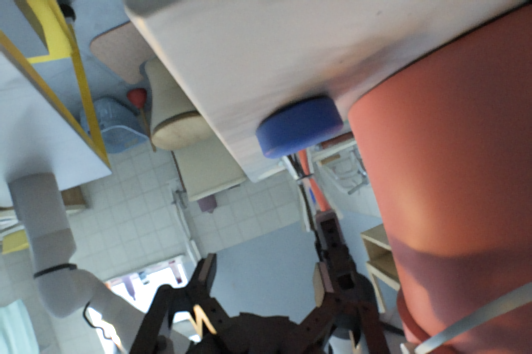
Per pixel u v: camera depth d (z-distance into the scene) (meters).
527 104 0.087
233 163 1.647
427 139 0.113
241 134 0.136
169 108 1.167
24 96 0.277
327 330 0.138
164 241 1.826
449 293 0.120
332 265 0.227
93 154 0.551
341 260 0.227
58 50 0.729
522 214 0.091
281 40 0.057
